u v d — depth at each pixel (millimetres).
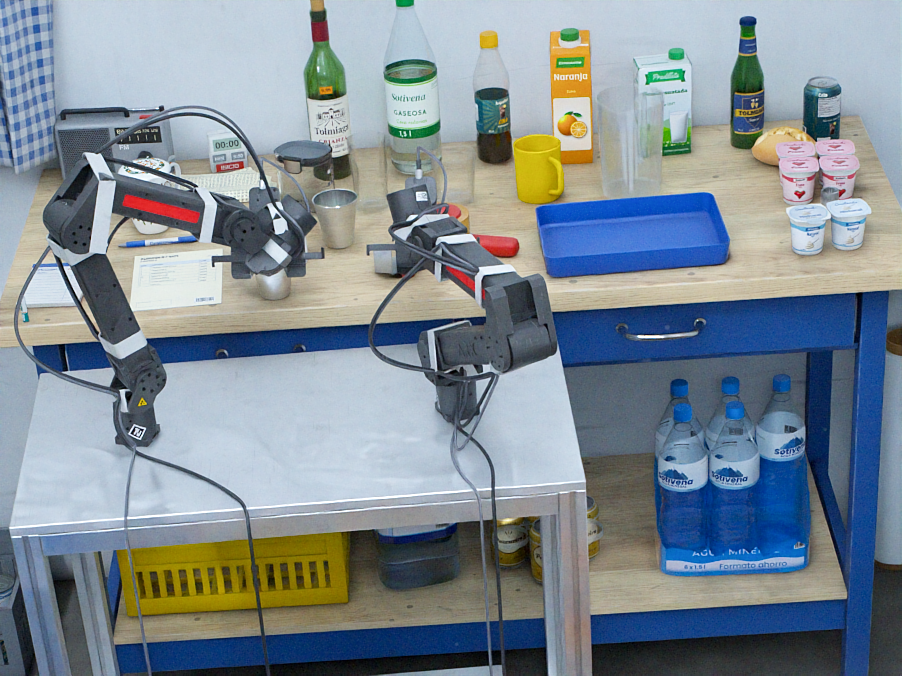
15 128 3944
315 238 3833
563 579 3344
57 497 3301
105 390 3368
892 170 4199
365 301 3624
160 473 3340
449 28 4024
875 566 4540
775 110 4126
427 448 3353
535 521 4072
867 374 3777
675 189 3908
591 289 3613
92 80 4064
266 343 3716
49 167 4158
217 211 3284
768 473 4187
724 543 4163
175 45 4031
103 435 3445
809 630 4088
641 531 4238
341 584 4070
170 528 3257
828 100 3956
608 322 3708
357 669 4355
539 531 4043
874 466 3880
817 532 4198
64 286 3718
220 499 3268
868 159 3963
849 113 4133
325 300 3635
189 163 4135
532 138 3899
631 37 4041
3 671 4378
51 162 4153
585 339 3725
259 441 3401
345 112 3972
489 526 4127
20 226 4224
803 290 3621
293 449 3375
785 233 3737
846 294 3688
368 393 3504
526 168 3856
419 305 3621
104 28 4010
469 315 3633
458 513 3270
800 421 4094
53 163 4154
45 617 3331
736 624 4076
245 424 3447
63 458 3395
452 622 4050
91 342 3708
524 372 3530
